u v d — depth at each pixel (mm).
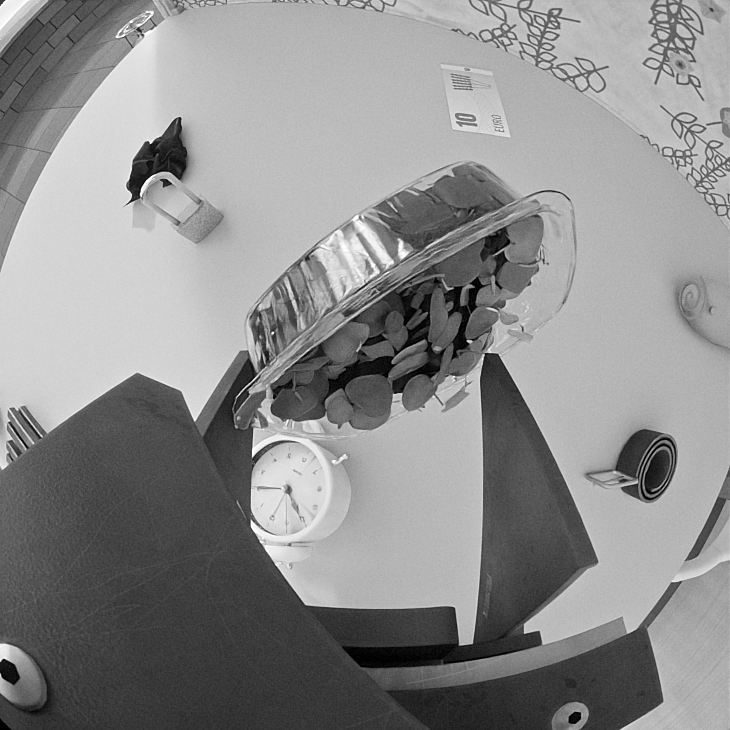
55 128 1182
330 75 298
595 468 297
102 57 1172
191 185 302
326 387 100
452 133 296
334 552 303
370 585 302
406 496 301
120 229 304
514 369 298
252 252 301
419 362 107
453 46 294
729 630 488
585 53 220
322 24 297
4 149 1201
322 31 297
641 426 296
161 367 304
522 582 60
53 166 307
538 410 298
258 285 301
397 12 288
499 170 296
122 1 1168
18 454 276
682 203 290
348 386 98
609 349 296
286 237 300
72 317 306
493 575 78
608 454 297
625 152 292
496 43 285
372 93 297
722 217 281
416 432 300
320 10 296
